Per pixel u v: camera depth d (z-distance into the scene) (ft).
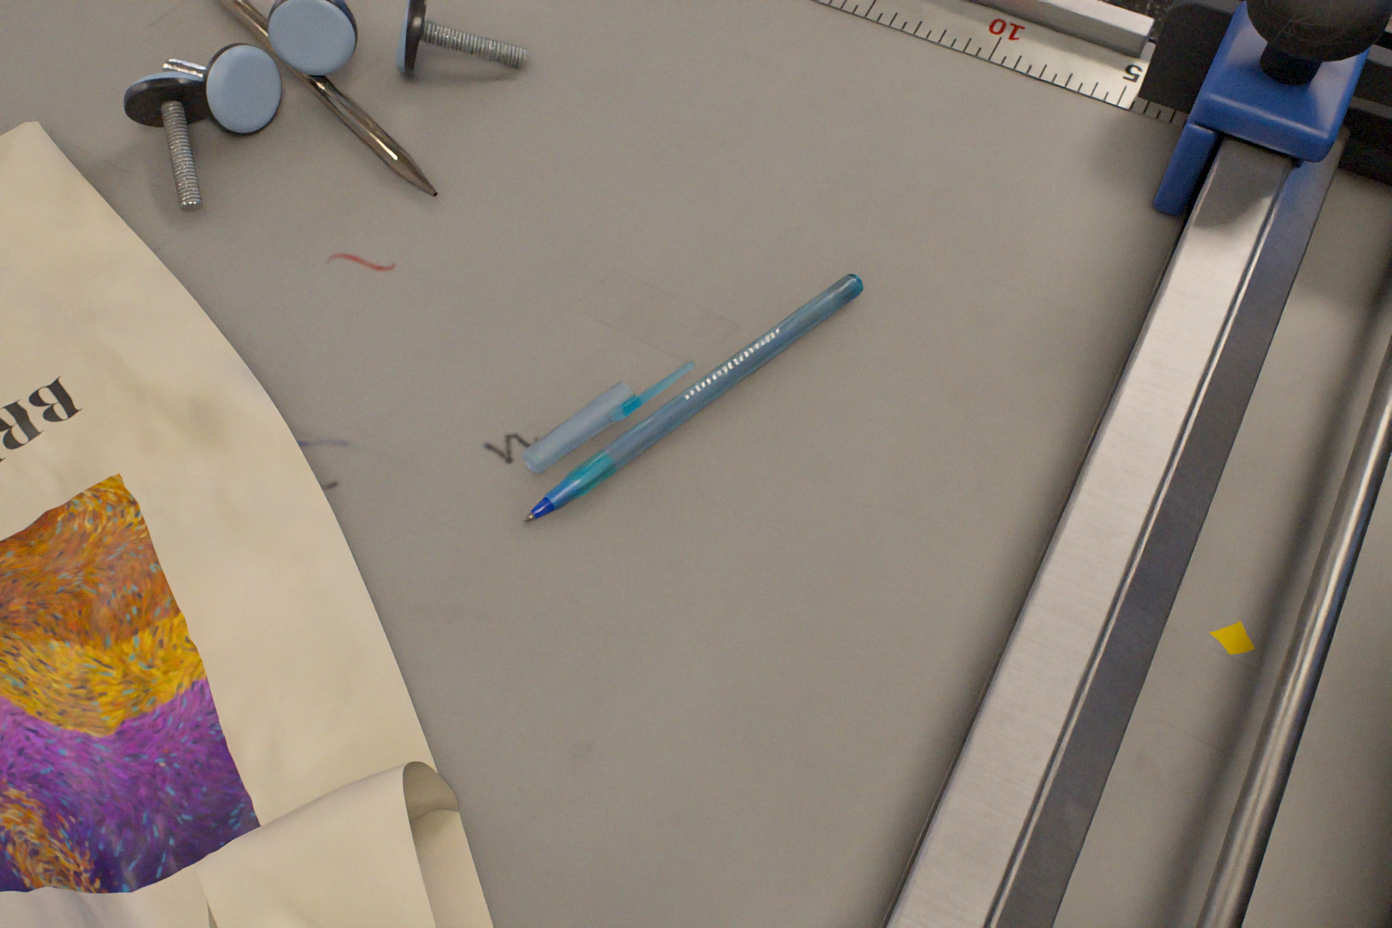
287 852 1.184
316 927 1.163
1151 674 1.460
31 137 1.749
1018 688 1.293
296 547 1.499
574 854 1.375
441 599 1.498
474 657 1.468
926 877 1.216
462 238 1.714
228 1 1.861
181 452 1.564
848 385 1.619
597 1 1.893
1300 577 1.510
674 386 1.618
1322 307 1.669
